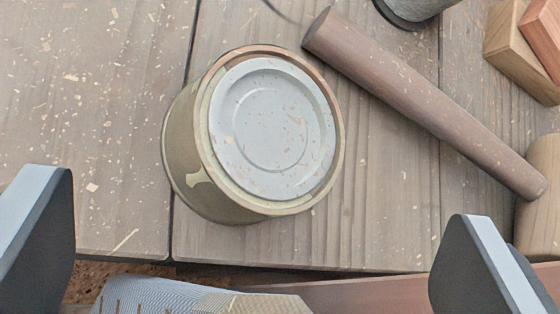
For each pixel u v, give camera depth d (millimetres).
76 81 208
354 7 353
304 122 261
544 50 456
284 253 285
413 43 394
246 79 239
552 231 401
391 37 377
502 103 470
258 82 244
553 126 531
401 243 354
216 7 271
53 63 200
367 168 342
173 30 250
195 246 245
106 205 213
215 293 169
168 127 234
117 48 225
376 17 368
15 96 187
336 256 312
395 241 350
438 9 376
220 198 226
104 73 219
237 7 282
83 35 212
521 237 413
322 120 267
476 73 448
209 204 236
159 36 243
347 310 215
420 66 396
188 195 238
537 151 450
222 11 274
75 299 781
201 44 262
